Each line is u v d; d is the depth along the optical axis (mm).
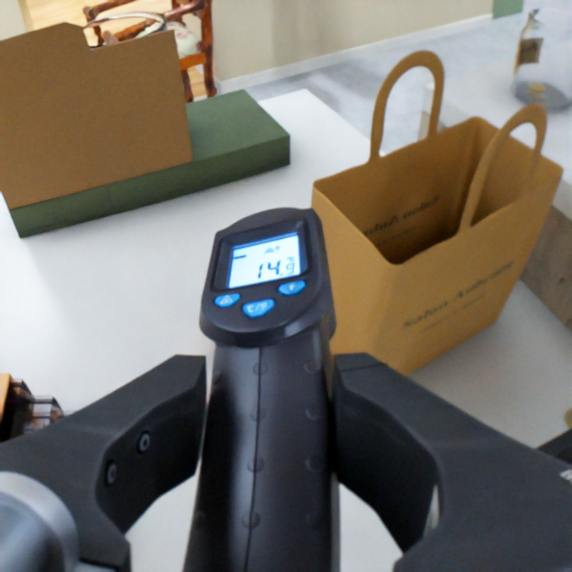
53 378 511
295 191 671
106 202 727
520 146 329
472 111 470
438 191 418
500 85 494
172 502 358
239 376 111
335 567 69
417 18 2389
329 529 71
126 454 81
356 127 1944
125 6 4522
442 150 390
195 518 87
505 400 316
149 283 601
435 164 397
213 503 86
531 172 267
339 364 97
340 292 361
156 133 676
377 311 306
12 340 573
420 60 333
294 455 86
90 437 81
